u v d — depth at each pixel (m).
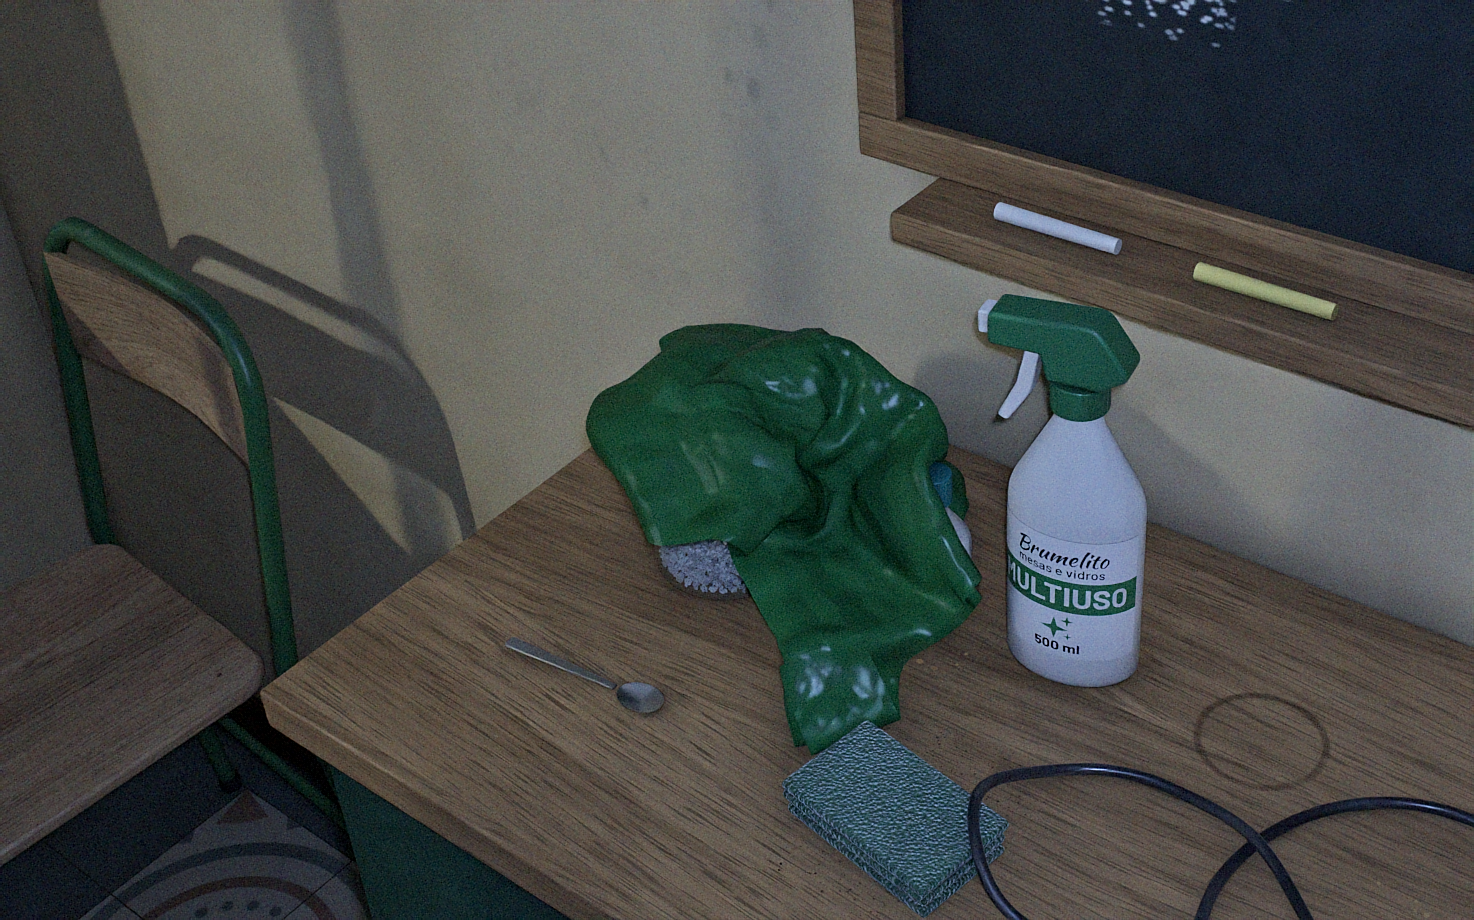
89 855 2.190
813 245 1.263
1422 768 0.994
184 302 1.632
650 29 1.263
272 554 1.689
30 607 1.874
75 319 1.839
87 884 2.152
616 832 0.991
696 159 1.297
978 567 1.156
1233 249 1.016
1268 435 1.094
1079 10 1.017
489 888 1.076
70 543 2.280
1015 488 1.016
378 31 1.462
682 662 1.099
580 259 1.438
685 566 1.153
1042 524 1.005
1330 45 0.932
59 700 1.755
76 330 1.850
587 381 1.512
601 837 0.989
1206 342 1.090
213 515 2.112
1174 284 1.009
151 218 1.858
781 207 1.265
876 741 1.005
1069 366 0.959
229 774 2.246
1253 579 1.130
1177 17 0.980
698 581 1.141
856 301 1.263
